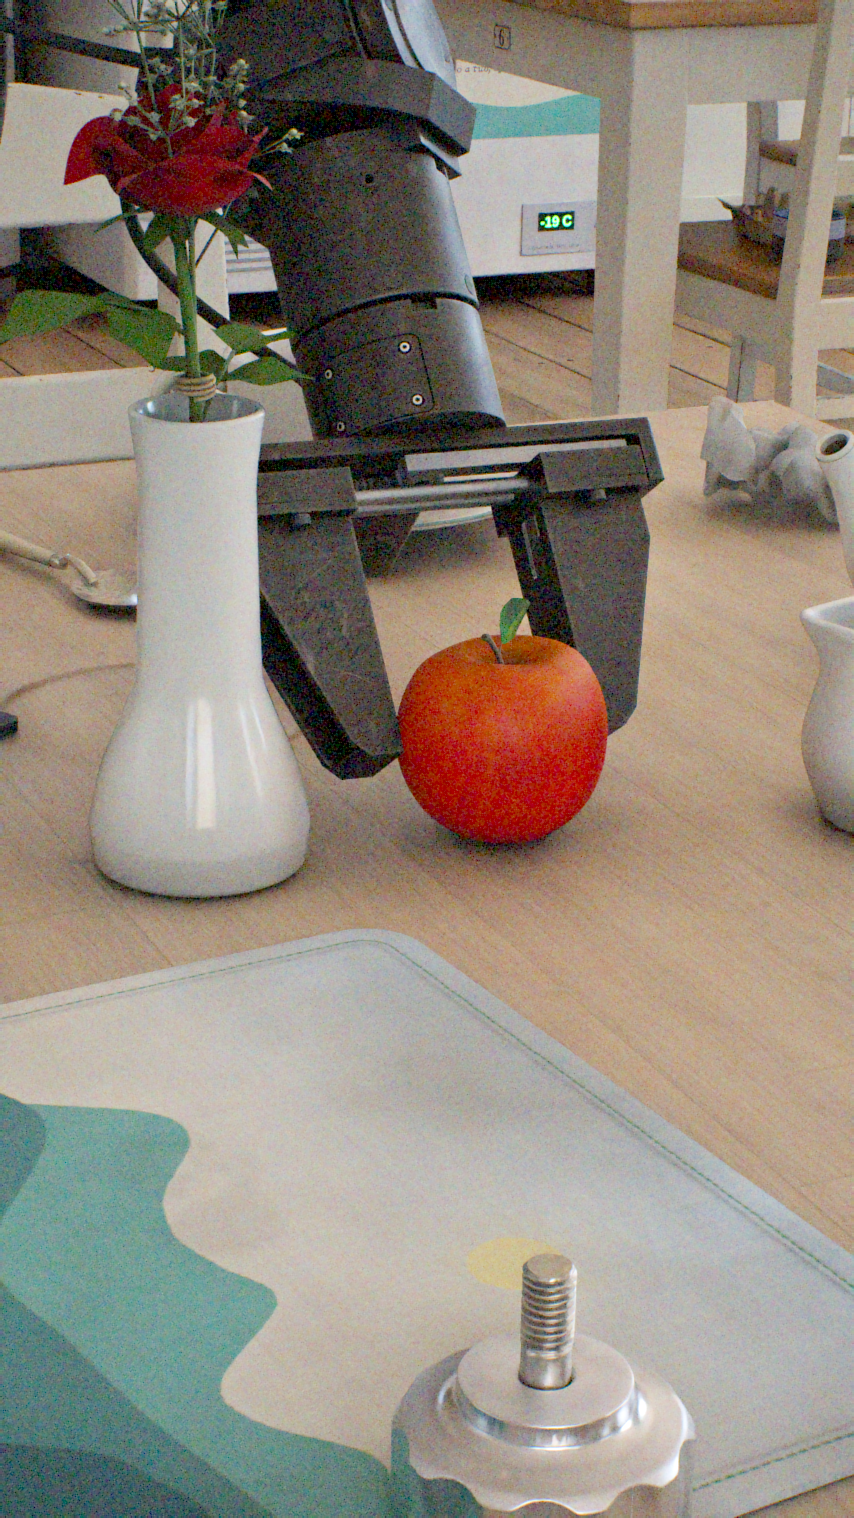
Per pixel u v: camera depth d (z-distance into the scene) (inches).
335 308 32.50
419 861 31.44
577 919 30.04
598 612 32.89
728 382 170.58
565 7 126.59
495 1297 22.70
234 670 29.95
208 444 28.96
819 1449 20.81
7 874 30.86
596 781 31.66
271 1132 25.22
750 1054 27.12
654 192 125.72
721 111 217.61
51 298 27.77
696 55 124.70
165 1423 20.95
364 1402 21.26
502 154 201.78
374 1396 21.34
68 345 191.27
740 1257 23.36
